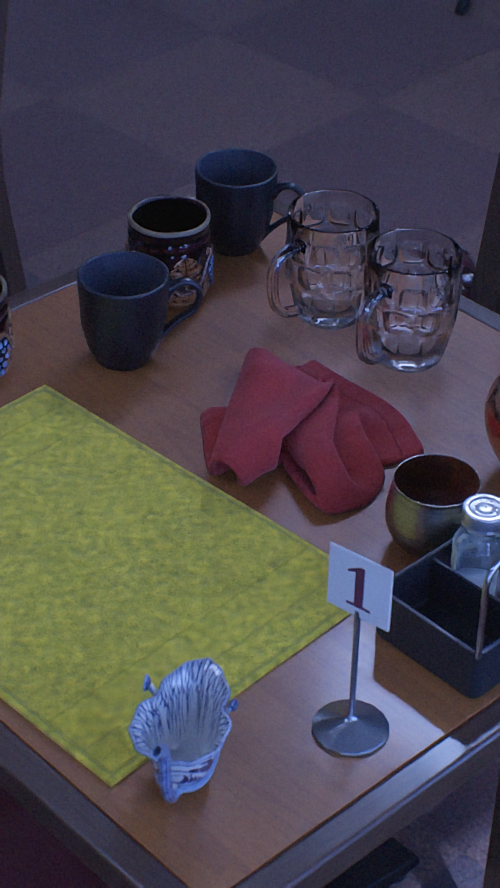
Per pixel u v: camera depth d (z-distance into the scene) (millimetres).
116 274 1804
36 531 1584
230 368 1799
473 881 2244
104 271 1797
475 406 1752
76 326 1858
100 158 3766
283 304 1897
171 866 1291
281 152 3797
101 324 1748
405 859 2226
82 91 4019
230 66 4133
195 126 3889
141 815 1329
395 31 4300
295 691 1434
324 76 4096
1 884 1646
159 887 1275
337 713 1401
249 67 4130
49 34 4262
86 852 1315
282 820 1326
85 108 3952
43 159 3759
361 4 4427
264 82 4068
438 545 1530
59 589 1523
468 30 4310
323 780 1359
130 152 3789
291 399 1679
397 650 1474
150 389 1768
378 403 1745
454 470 1577
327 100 3998
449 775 1372
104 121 3903
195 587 1527
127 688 1429
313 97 4009
